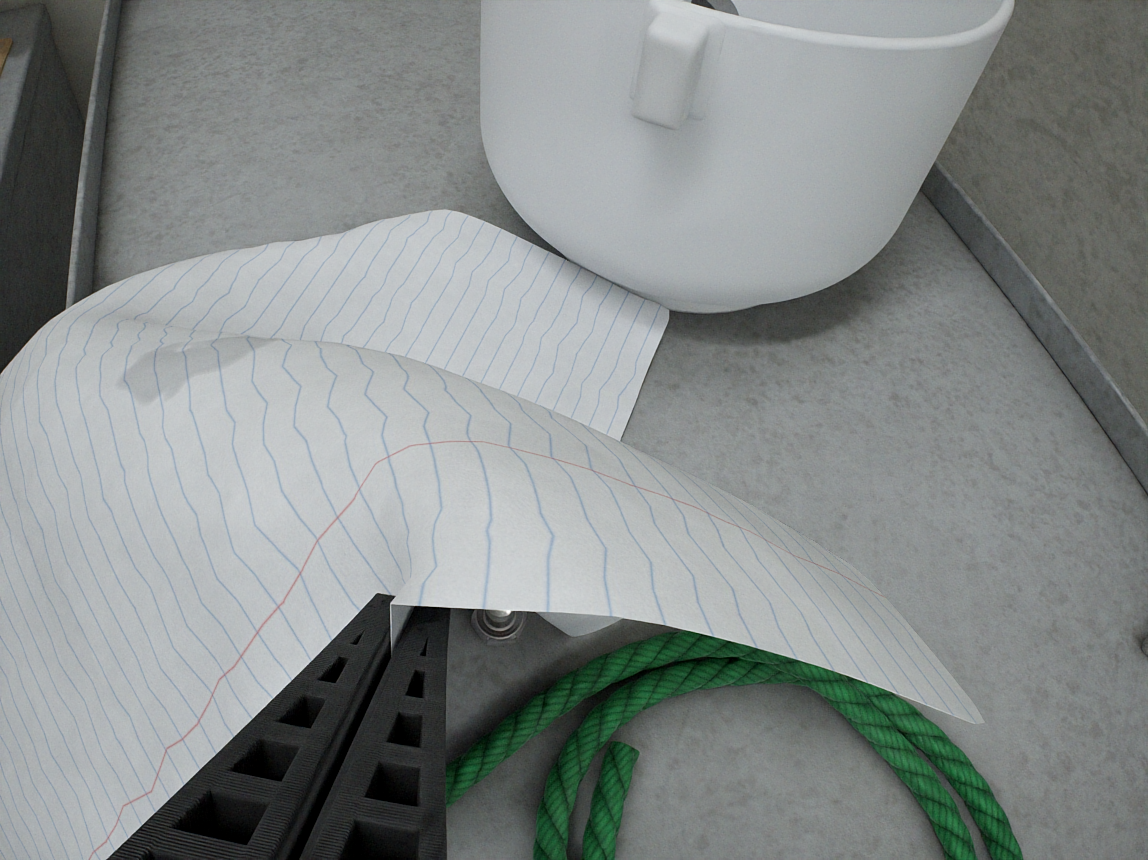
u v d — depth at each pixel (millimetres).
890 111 239
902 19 334
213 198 372
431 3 492
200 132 400
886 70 223
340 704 90
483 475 122
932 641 281
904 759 246
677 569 120
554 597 103
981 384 353
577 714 256
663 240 285
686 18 212
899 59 221
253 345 185
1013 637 284
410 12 483
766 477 313
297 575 138
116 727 172
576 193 286
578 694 250
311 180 384
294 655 139
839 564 172
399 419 140
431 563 106
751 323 358
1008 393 352
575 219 296
